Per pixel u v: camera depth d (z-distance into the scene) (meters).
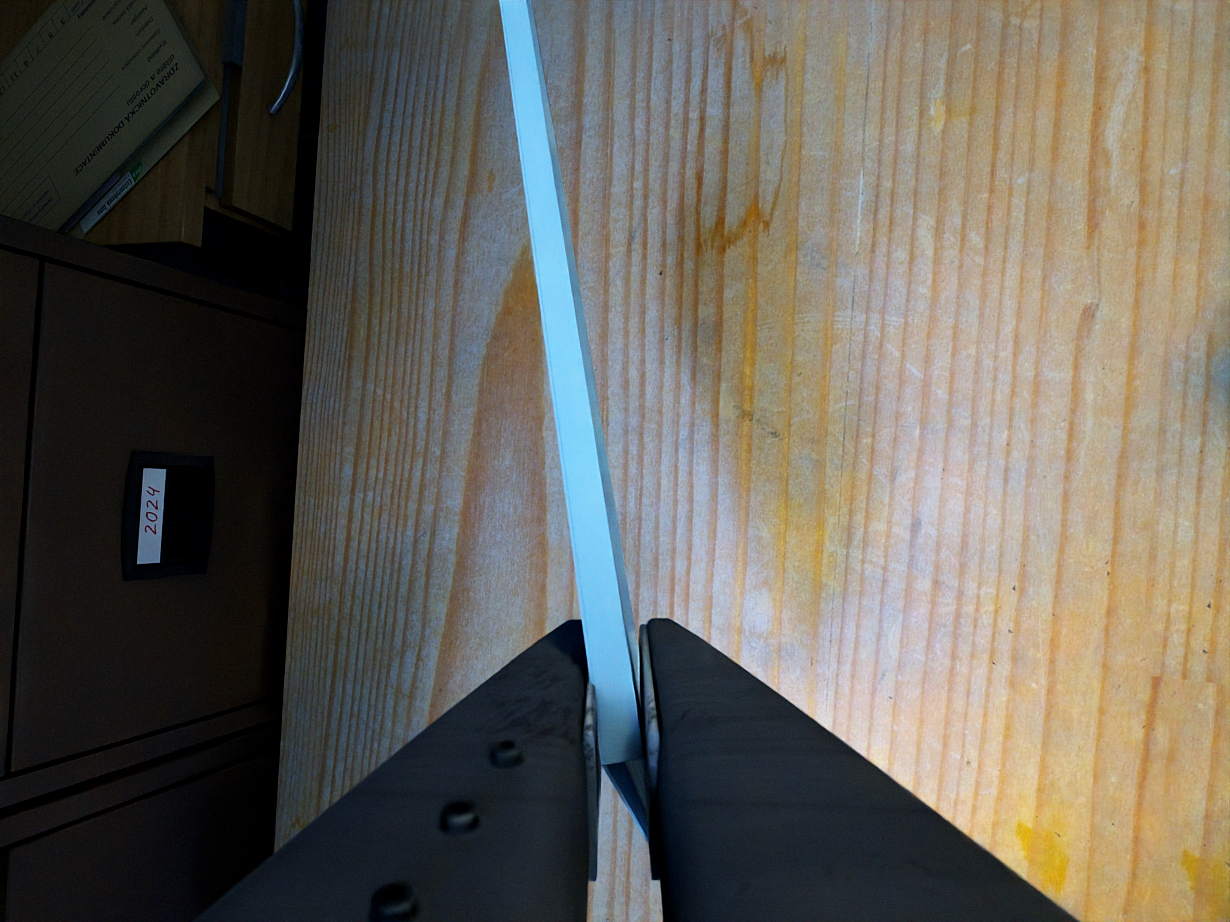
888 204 0.556
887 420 0.553
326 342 0.712
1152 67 0.504
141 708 0.701
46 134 0.891
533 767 0.091
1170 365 0.497
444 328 0.672
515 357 0.649
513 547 0.646
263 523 0.819
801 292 0.574
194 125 0.838
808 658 0.566
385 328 0.692
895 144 0.555
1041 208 0.524
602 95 0.630
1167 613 0.494
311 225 1.423
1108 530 0.506
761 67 0.588
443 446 0.670
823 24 0.574
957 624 0.534
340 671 0.698
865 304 0.559
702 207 0.600
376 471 0.691
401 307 0.687
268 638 0.834
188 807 0.748
